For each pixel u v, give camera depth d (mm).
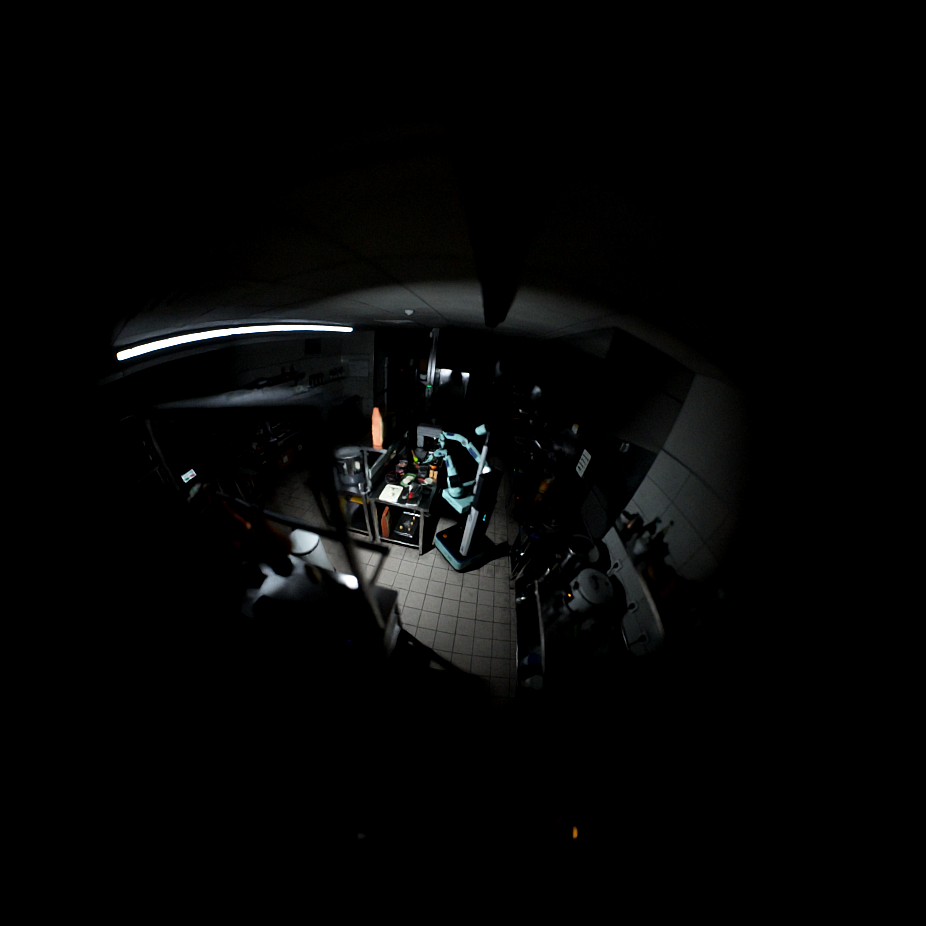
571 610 1450
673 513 1056
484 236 295
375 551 1054
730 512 625
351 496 3089
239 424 390
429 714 1306
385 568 2475
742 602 438
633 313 587
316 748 841
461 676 1625
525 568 2193
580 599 1359
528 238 349
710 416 769
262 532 661
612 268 350
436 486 2526
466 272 700
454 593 2356
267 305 949
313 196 148
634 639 1078
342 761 820
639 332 765
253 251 270
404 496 2297
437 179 160
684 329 456
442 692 1483
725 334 291
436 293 1108
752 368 313
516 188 127
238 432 405
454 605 2234
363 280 823
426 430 3258
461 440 2316
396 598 1348
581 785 417
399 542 2608
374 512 2356
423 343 8154
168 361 968
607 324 885
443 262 611
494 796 727
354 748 940
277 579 1225
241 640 1319
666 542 1073
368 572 2385
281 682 1186
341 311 1693
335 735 985
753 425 477
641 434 1208
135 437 835
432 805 646
